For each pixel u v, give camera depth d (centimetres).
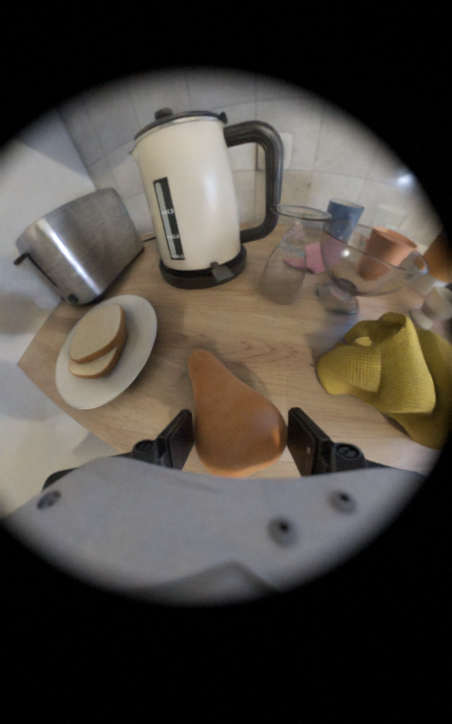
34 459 25.9
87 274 23.2
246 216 36.5
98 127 18.7
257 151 21.2
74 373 16.4
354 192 20.0
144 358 16.2
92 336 18.0
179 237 17.4
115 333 17.3
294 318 17.1
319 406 11.2
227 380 10.3
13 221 18.2
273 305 18.8
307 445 5.1
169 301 23.2
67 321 27.8
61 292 24.9
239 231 20.0
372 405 8.6
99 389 15.6
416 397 5.3
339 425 9.7
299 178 23.2
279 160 10.2
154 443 6.1
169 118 6.9
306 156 18.6
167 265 23.3
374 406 8.4
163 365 17.2
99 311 21.2
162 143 8.8
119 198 25.0
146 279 28.7
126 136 21.4
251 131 8.5
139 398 15.4
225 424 7.2
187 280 22.0
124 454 5.7
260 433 6.5
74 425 41.3
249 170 25.5
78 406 14.3
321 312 16.6
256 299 20.0
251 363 15.2
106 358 16.8
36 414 29.0
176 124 7.4
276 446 6.3
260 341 16.4
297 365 13.9
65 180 25.1
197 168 10.9
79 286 23.3
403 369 6.6
